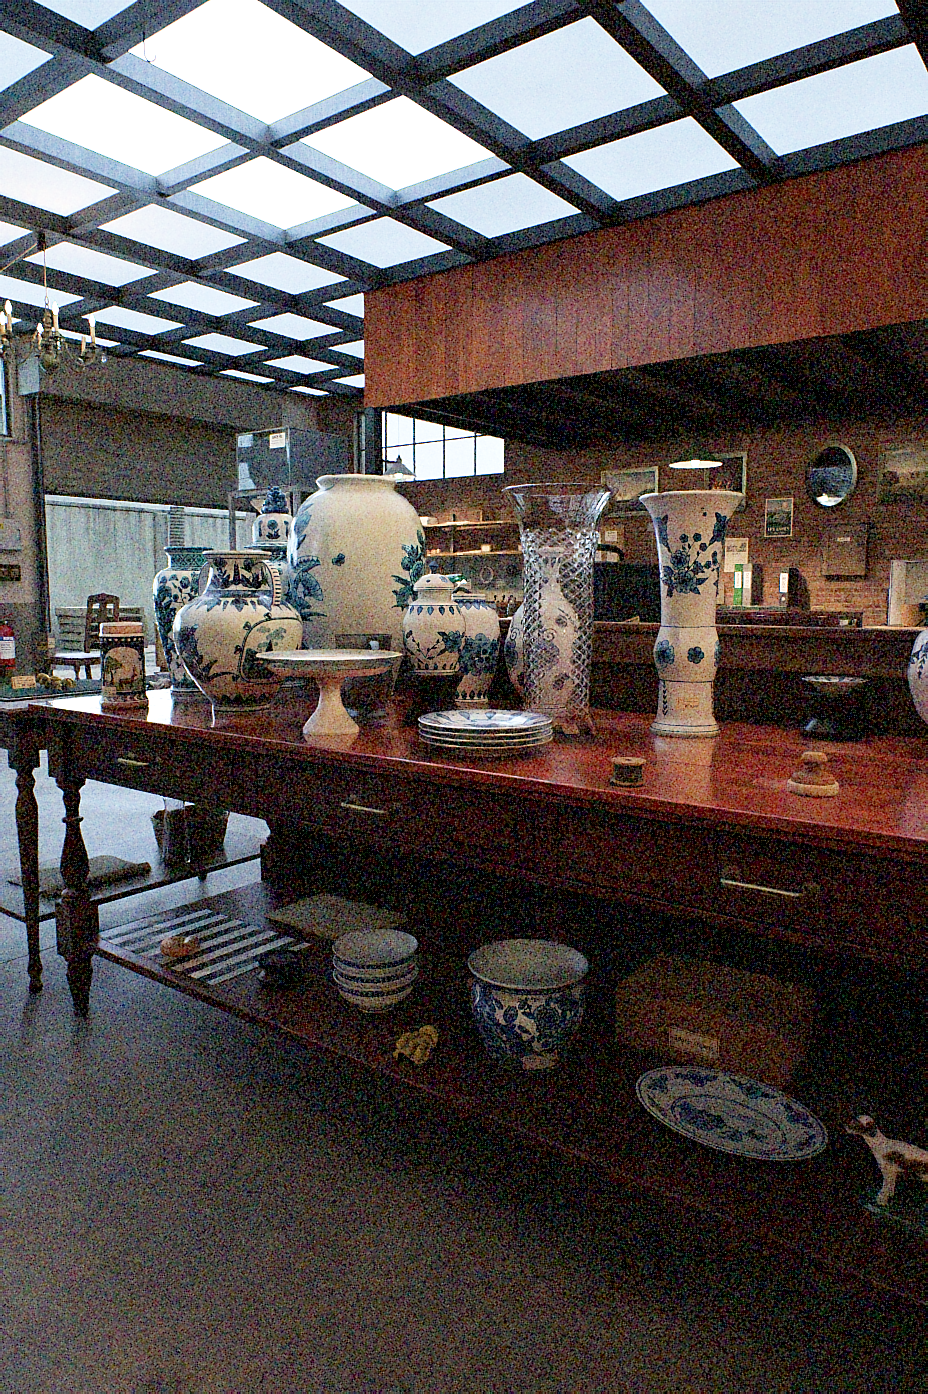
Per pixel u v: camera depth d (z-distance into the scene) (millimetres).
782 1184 1278
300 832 2734
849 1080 1550
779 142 4871
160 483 9523
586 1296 1335
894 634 1678
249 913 2342
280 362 9615
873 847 1026
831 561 7674
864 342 5563
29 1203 1534
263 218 5861
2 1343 1249
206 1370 1207
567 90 4367
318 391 11005
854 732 1639
